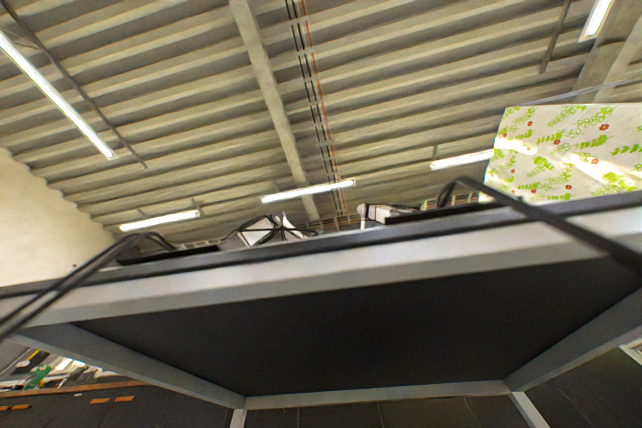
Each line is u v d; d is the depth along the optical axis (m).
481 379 0.739
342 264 0.237
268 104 2.308
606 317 0.393
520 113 0.989
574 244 0.206
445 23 2.149
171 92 2.445
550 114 0.867
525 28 2.177
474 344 0.499
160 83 2.438
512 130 1.044
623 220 0.213
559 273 0.307
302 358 0.542
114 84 2.382
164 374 0.535
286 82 2.404
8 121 2.655
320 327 0.416
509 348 0.524
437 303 0.360
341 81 2.462
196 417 1.114
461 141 2.901
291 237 0.827
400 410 0.961
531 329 0.445
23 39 2.116
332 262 0.243
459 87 2.473
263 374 0.636
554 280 0.319
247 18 1.855
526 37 2.235
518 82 2.506
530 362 0.600
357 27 2.155
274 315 0.377
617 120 0.680
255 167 3.127
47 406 1.350
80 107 2.584
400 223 0.291
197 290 0.248
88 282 0.297
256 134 2.781
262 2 1.979
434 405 0.951
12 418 1.331
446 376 0.700
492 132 2.842
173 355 0.506
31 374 1.664
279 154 3.036
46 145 2.871
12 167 2.905
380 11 2.081
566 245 0.207
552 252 0.214
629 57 2.097
